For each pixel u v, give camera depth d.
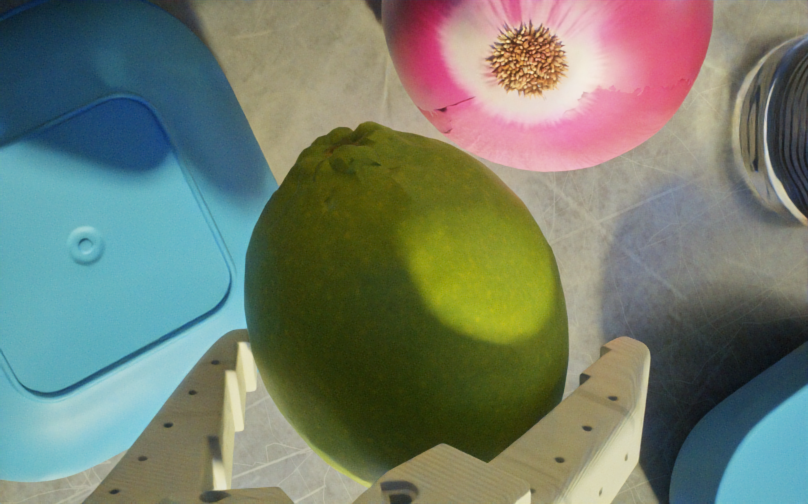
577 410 0.278
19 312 0.327
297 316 0.274
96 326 0.332
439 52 0.347
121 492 0.263
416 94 0.363
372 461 0.280
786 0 0.432
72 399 0.332
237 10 0.383
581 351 0.419
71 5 0.341
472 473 0.246
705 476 0.391
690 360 0.430
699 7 0.350
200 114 0.339
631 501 0.427
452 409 0.273
